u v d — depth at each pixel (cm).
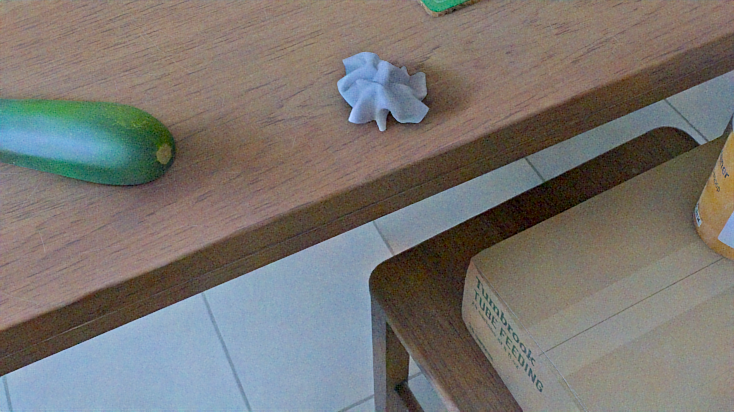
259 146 49.8
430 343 73.2
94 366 122.2
